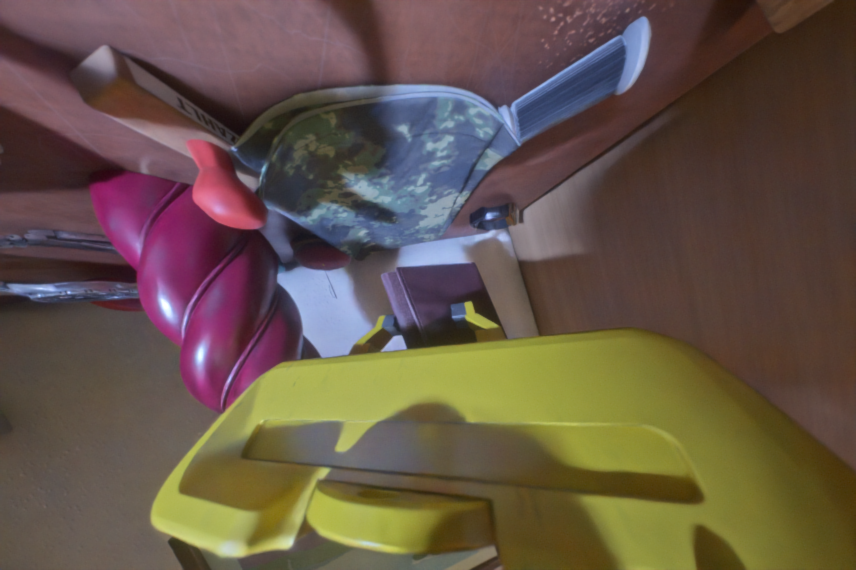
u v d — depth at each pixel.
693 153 0.150
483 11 0.064
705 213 0.155
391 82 0.080
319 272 0.307
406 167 0.128
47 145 0.077
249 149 0.083
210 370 0.106
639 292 0.214
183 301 0.106
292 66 0.069
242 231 0.129
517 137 0.105
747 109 0.125
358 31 0.063
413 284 0.126
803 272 0.127
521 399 0.057
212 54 0.062
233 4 0.053
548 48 0.079
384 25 0.063
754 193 0.133
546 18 0.070
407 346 0.127
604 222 0.221
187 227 0.103
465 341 0.130
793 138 0.116
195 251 0.105
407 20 0.063
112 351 0.258
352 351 0.110
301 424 0.075
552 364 0.063
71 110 0.068
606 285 0.243
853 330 0.119
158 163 0.094
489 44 0.074
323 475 0.056
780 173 0.123
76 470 0.256
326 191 0.136
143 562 0.276
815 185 0.115
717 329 0.171
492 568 0.376
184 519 0.051
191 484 0.060
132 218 0.099
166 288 0.101
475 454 0.051
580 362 0.061
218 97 0.073
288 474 0.058
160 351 0.269
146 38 0.056
